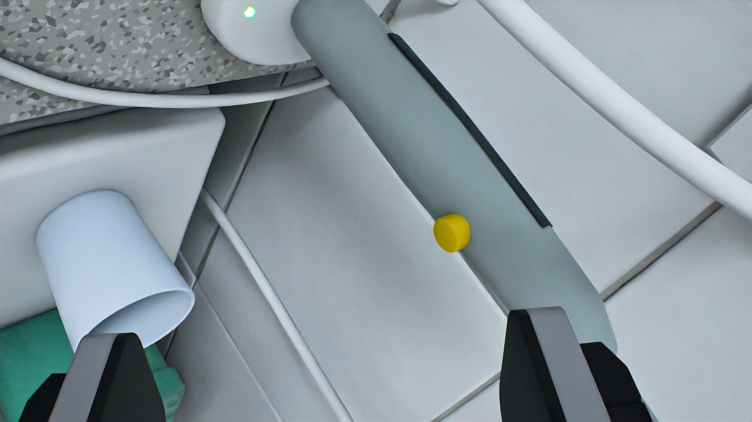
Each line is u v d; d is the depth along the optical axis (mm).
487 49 265
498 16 95
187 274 540
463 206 187
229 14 204
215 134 307
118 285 258
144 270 267
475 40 268
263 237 433
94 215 274
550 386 74
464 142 191
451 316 325
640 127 89
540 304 178
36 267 303
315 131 362
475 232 186
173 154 299
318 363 399
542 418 74
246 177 428
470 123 198
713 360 228
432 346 341
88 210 275
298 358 444
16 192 250
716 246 217
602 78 90
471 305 313
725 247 214
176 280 277
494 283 187
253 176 421
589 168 247
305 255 403
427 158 192
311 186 379
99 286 258
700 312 228
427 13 282
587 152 245
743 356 219
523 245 181
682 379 240
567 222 261
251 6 206
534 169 266
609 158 239
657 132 89
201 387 590
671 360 241
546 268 179
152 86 236
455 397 339
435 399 352
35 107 206
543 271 179
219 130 307
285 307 438
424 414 362
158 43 219
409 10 289
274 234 422
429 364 347
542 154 261
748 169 192
